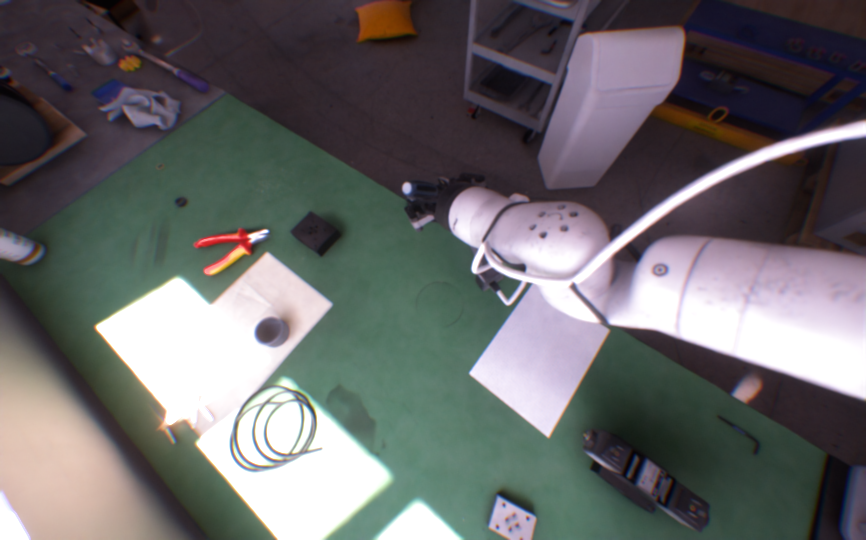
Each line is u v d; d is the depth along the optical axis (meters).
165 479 0.553
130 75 1.050
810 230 1.505
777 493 0.509
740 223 1.671
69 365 0.664
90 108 0.986
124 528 0.456
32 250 0.739
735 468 0.525
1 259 0.762
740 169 0.172
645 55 1.188
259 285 0.702
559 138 1.561
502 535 0.501
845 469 0.512
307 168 0.844
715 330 0.174
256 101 2.247
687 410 0.564
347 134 2.071
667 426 0.555
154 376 0.628
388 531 0.509
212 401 0.603
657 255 0.198
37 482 0.429
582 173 1.681
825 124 1.937
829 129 0.150
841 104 1.579
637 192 1.782
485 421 0.570
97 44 1.065
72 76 1.060
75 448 0.511
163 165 0.868
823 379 0.149
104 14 2.271
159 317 0.681
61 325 0.683
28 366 0.588
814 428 1.265
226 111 0.954
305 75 2.349
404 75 2.301
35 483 0.426
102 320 0.684
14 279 0.736
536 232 0.249
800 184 1.751
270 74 2.371
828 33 1.636
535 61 1.596
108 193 0.836
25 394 0.532
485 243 0.307
